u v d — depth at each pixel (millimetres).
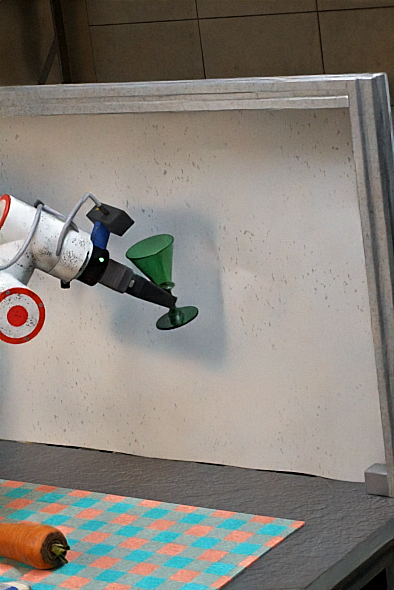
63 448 2886
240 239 2571
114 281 2463
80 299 2788
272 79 2436
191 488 2628
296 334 2563
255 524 2448
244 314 2605
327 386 2550
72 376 2848
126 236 2691
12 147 2780
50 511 2600
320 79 2365
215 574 2296
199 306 2651
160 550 2399
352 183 2433
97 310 2773
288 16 3550
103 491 2663
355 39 3477
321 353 2540
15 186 2800
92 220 2532
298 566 2294
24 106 2680
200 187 2585
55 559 2371
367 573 2385
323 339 2531
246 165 2530
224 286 2610
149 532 2469
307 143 2453
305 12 3527
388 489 2492
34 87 2691
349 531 2388
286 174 2492
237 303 2606
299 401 2596
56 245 2435
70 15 3875
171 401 2734
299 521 2438
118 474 2729
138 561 2371
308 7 3517
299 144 2462
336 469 2582
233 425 2676
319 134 2438
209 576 2292
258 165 2519
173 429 2747
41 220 2432
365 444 2543
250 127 2508
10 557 2410
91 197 2461
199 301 2648
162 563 2354
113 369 2787
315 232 2487
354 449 2554
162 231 2651
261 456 2662
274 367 2605
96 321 2781
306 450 2614
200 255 2621
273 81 2408
